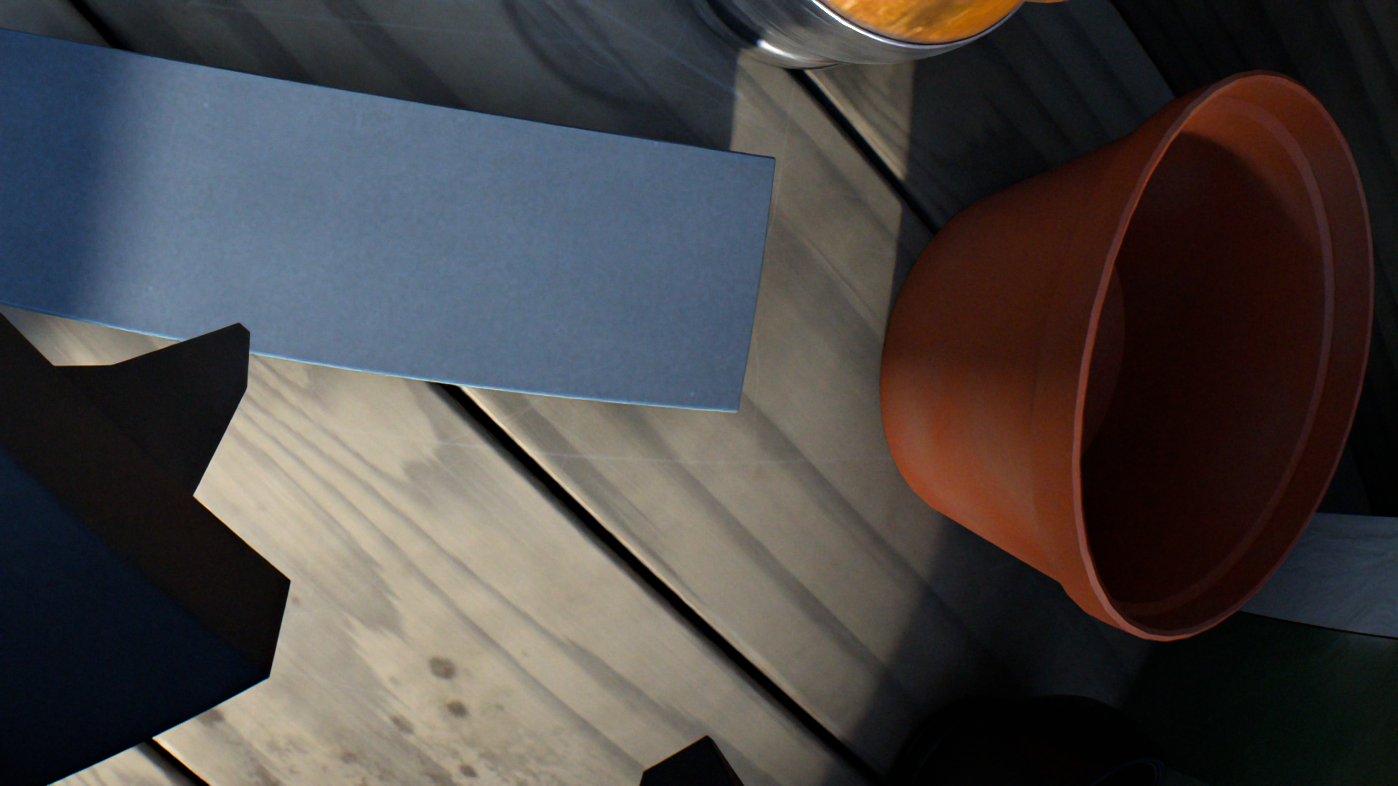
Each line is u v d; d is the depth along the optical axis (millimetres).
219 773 215
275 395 234
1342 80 180
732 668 220
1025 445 160
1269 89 158
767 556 226
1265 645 162
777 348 236
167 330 210
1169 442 197
